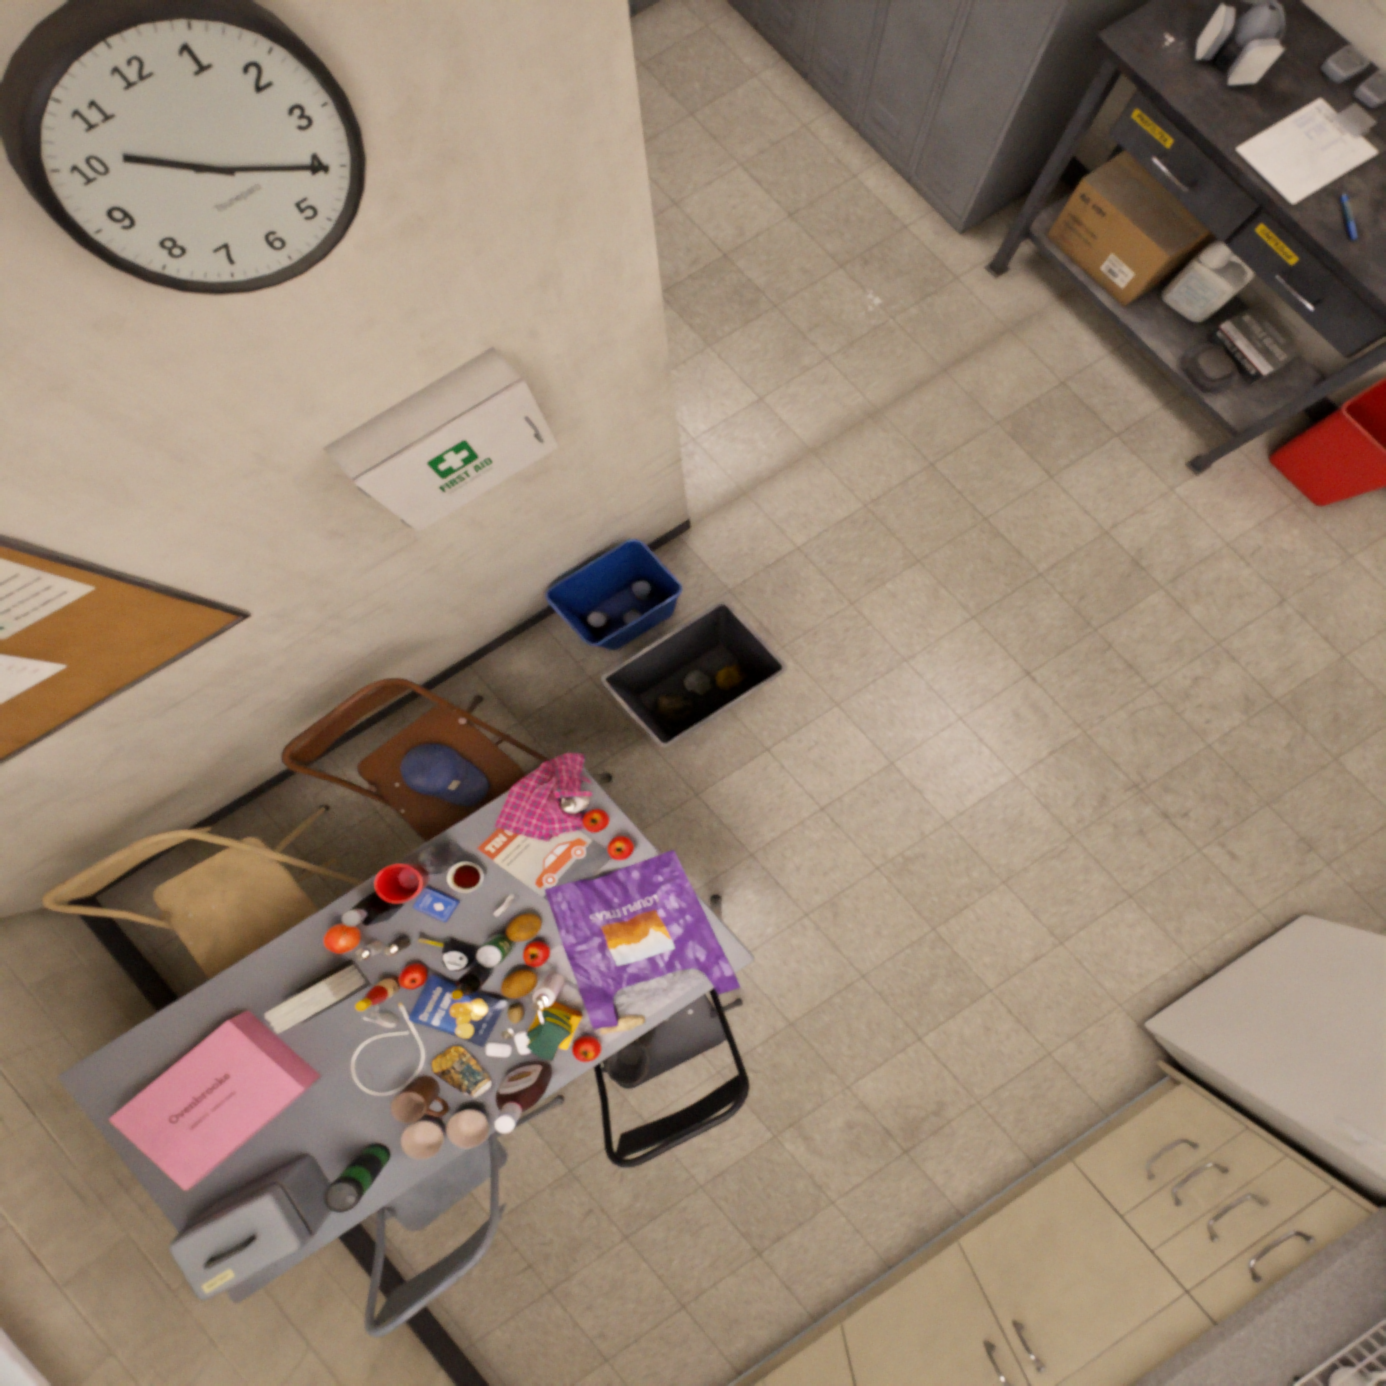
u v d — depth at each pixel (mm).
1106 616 2705
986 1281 2148
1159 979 2573
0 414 847
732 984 1862
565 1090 2535
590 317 1297
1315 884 2606
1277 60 1940
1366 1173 1713
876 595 2713
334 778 2055
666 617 2666
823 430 2777
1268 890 2604
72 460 955
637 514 2306
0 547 1004
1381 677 2681
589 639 2412
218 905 2155
